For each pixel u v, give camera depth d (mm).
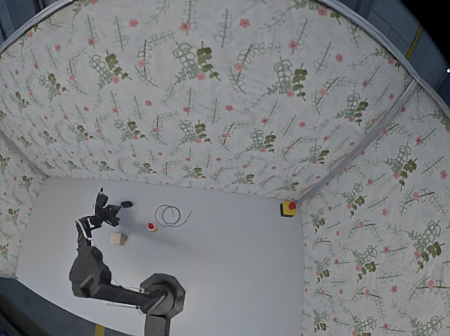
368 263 314
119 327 558
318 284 540
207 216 781
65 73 278
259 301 621
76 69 276
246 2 141
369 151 338
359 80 197
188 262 693
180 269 679
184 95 375
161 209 791
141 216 774
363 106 251
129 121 469
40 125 449
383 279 238
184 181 791
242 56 257
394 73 112
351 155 419
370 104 233
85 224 461
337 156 457
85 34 191
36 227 723
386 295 208
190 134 508
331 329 372
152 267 679
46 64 230
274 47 219
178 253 708
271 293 634
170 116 446
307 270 644
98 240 717
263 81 304
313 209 678
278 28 176
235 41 227
